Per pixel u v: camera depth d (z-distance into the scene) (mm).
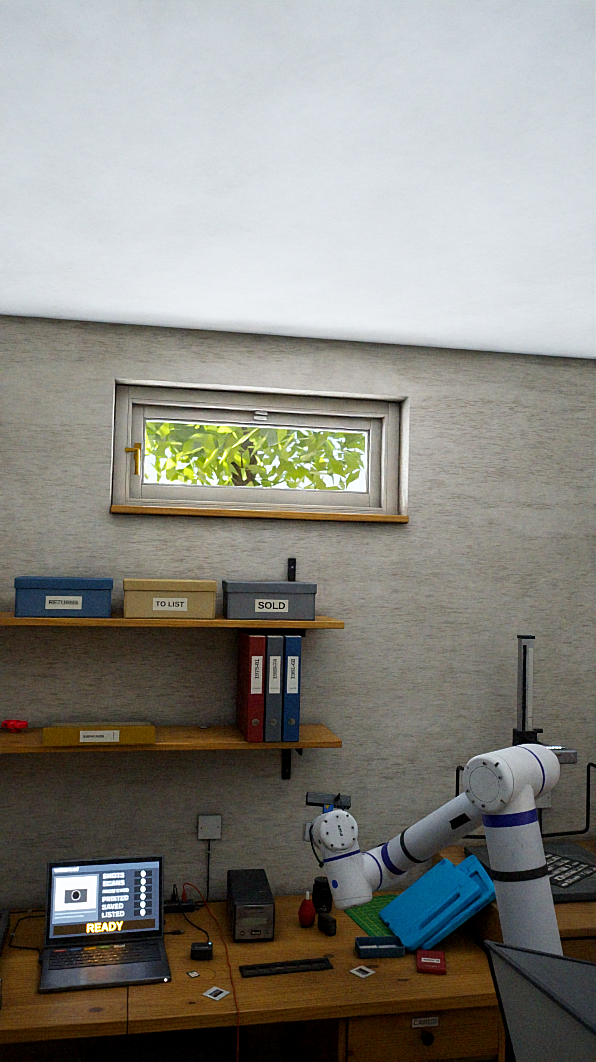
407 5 1160
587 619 3062
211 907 2706
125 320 2750
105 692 2736
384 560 2927
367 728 2895
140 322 2769
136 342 2794
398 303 2496
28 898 2670
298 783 2843
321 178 1692
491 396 3023
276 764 2832
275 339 2882
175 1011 2082
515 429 3035
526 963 1175
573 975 1162
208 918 2623
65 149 1598
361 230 1953
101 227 1974
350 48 1261
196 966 2313
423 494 2962
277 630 2773
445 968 2310
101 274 2305
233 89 1379
